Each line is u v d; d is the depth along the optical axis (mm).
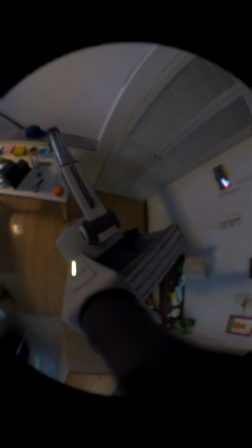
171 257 397
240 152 641
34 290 931
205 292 849
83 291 101
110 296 85
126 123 687
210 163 973
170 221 1479
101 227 441
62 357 495
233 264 683
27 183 630
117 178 1404
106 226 454
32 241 1092
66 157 477
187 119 583
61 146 481
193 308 899
